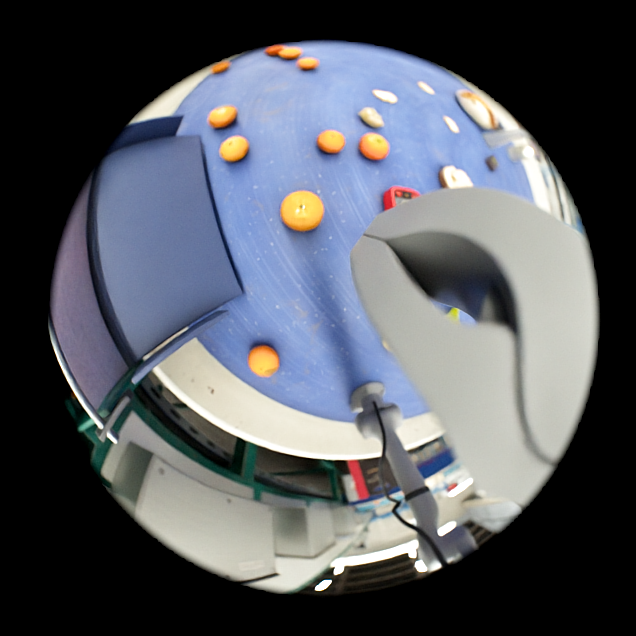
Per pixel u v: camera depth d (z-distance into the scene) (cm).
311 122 15.8
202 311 19.8
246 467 42.8
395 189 20.6
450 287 6.5
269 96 10.1
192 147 11.0
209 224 19.0
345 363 37.9
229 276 23.2
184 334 15.7
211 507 11.1
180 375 23.7
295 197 18.8
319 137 15.9
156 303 13.9
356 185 22.9
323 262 28.2
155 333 13.8
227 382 33.3
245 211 22.5
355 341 35.8
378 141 15.7
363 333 35.2
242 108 10.8
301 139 17.7
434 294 8.5
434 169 21.2
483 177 20.3
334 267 28.8
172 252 15.0
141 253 11.0
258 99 10.1
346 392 42.4
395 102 11.9
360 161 20.8
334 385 40.5
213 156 15.9
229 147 13.5
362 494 52.8
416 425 54.6
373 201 24.4
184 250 16.5
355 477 62.9
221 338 31.3
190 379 25.5
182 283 16.9
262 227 24.2
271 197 22.2
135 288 11.0
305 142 18.1
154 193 9.7
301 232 25.6
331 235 26.4
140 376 9.1
